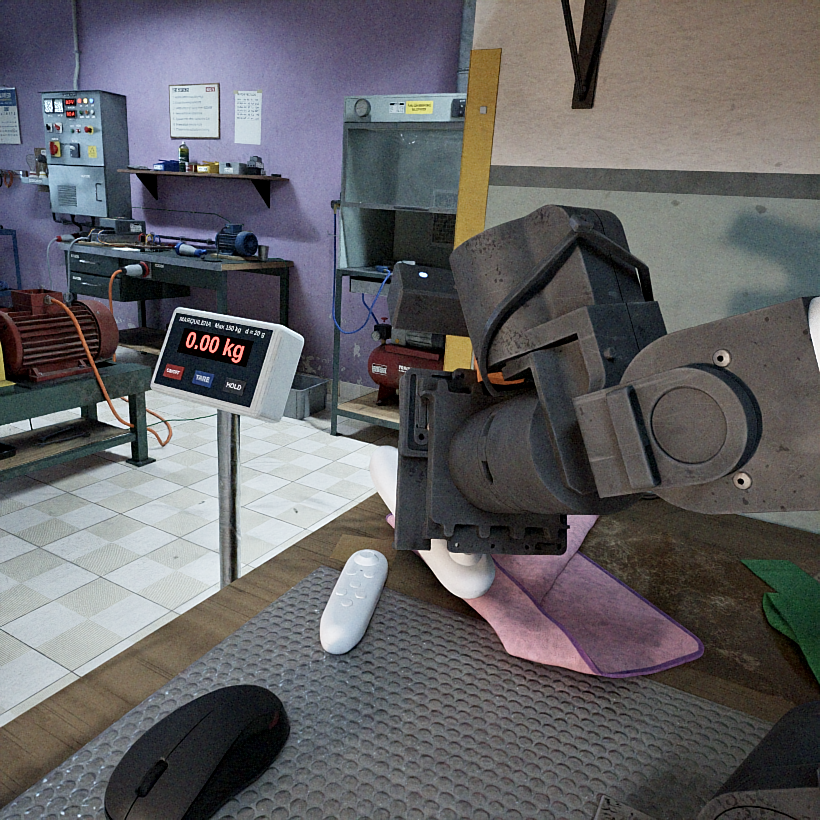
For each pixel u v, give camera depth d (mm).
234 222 4152
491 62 800
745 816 201
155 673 446
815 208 674
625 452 202
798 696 466
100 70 4437
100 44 4384
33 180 4806
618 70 735
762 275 710
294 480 2748
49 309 2442
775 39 659
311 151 3756
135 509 2395
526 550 352
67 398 2439
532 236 252
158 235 4458
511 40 785
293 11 3615
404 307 344
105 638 1688
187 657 463
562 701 446
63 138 4466
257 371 981
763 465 183
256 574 574
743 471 187
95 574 1968
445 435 345
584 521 691
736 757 409
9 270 5455
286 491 2636
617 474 211
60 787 355
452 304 346
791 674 489
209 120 4060
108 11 4284
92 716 405
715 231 723
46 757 374
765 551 682
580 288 238
